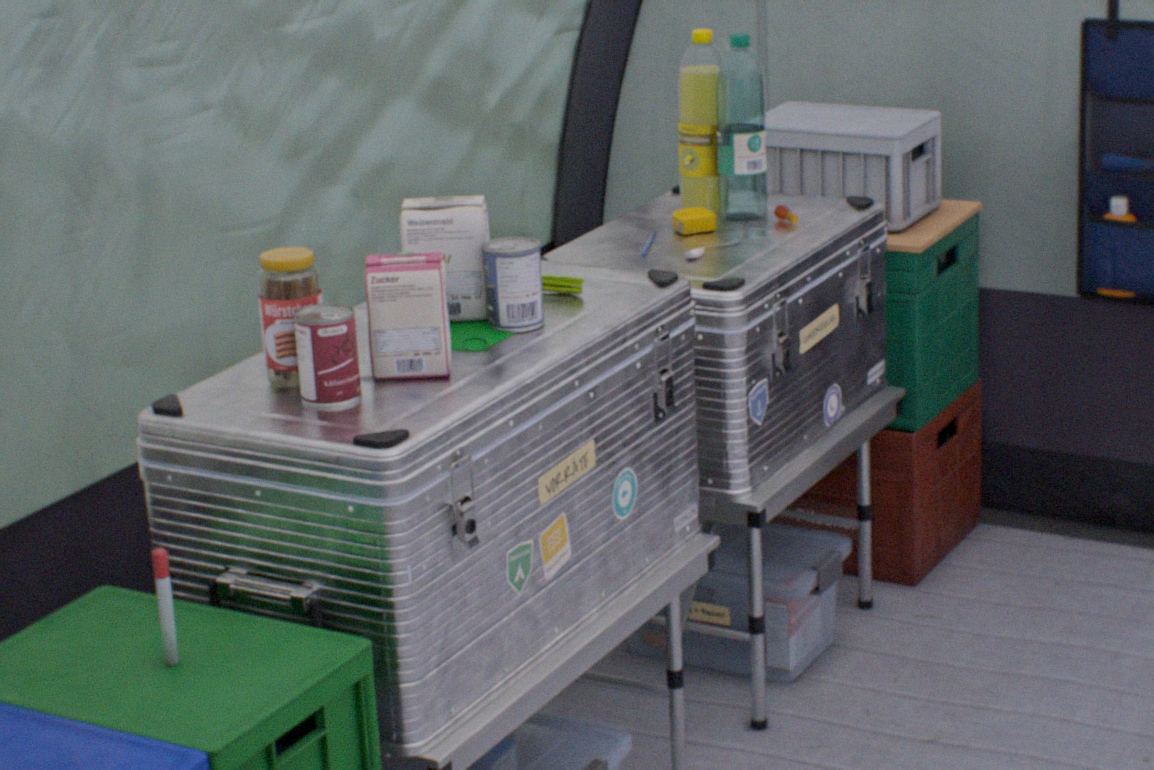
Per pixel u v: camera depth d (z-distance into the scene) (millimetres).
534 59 4566
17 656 2744
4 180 3266
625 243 3813
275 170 3859
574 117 4737
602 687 3945
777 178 4233
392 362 3002
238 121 3706
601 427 3193
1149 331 4323
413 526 2814
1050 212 4350
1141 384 4363
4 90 3158
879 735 3736
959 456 4394
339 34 3847
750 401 3596
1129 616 4104
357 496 2793
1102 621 4090
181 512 2946
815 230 3831
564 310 3262
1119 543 4408
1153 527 4437
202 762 2475
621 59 4675
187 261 3724
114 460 3725
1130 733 3700
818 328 3787
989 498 4593
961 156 4404
